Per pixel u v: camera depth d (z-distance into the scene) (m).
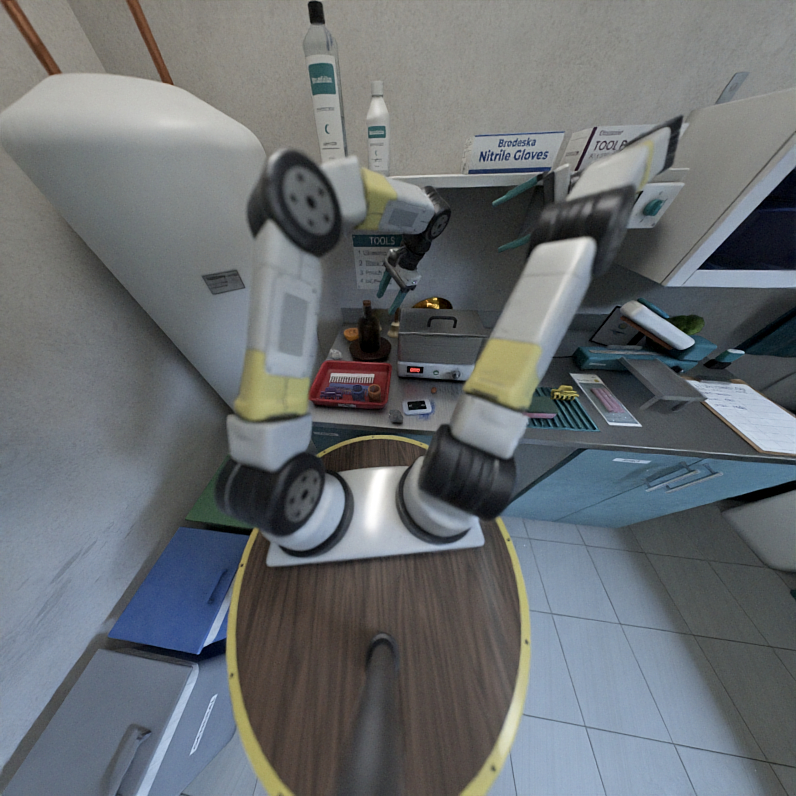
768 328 0.798
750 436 0.584
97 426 0.629
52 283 0.534
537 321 0.284
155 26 0.540
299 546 0.357
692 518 1.243
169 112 0.379
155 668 0.583
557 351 0.878
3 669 0.501
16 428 0.497
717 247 0.506
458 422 0.306
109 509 0.668
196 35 0.543
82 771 0.484
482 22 0.490
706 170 0.507
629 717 0.803
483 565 0.415
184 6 0.516
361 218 0.329
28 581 0.527
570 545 1.169
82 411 0.598
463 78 0.546
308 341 0.295
